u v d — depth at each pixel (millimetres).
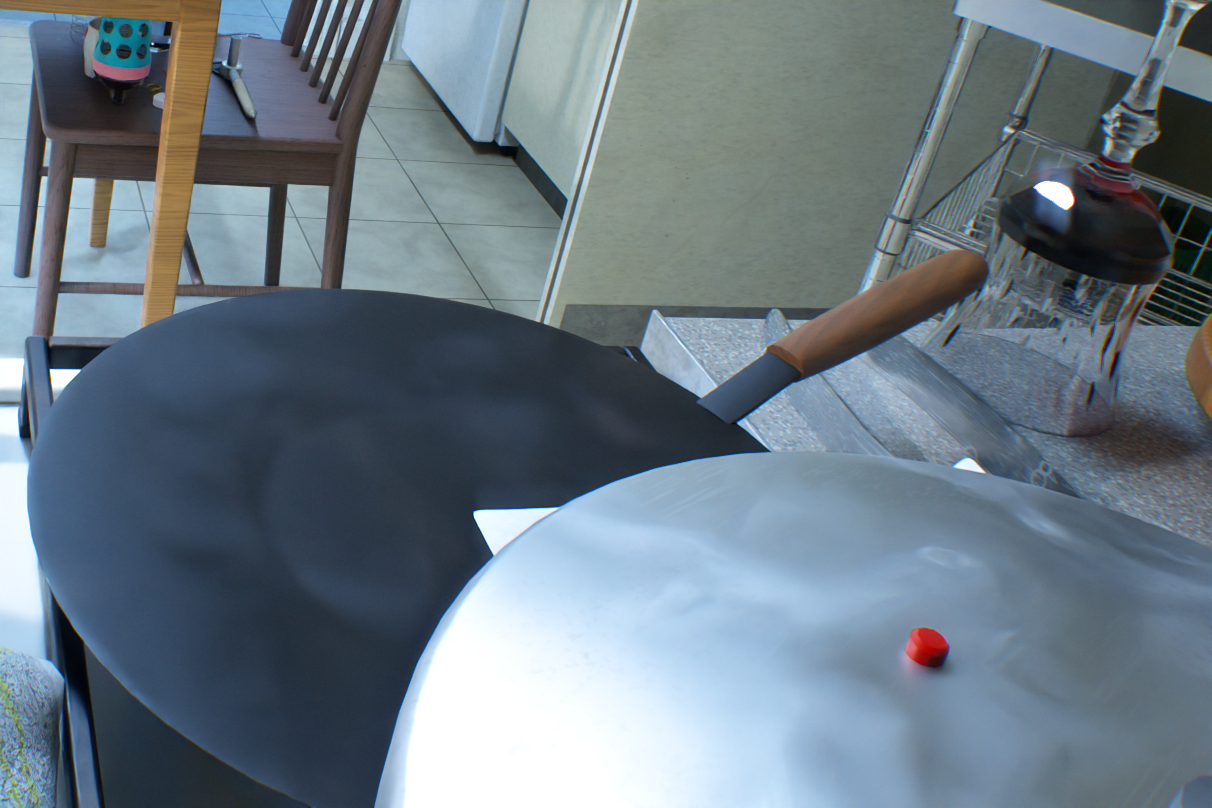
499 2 3005
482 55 3086
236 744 334
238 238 2615
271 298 532
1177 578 236
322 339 517
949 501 252
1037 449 574
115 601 374
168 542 403
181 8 1647
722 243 2154
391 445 471
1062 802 175
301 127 1953
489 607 214
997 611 211
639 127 2015
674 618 208
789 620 206
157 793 381
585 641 204
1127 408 620
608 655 201
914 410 588
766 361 523
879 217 2205
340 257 2024
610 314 2167
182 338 498
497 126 3128
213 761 394
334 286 2045
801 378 517
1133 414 615
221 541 410
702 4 1942
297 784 326
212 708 345
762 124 2064
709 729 185
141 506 415
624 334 2194
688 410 508
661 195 2083
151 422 453
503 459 474
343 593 401
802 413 567
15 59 3242
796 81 2041
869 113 2101
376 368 509
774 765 178
